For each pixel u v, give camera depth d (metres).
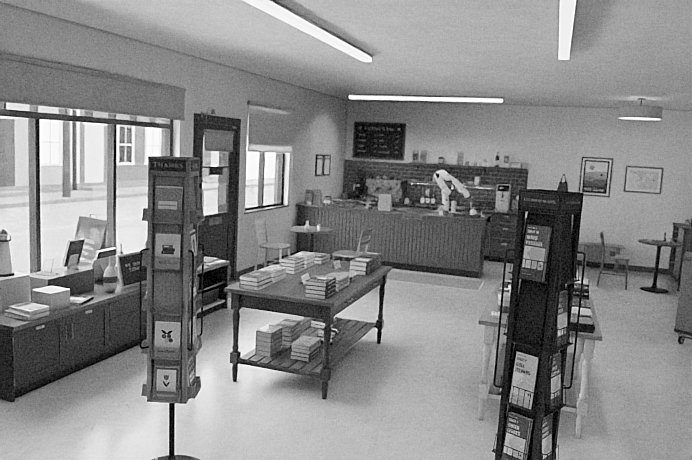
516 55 5.763
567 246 2.605
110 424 3.855
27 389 4.241
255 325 6.204
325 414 4.191
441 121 11.371
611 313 7.418
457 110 11.249
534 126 10.818
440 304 7.474
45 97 4.885
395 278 8.877
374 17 4.470
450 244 9.265
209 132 7.301
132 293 5.159
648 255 10.394
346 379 4.860
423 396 4.590
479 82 8.012
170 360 3.125
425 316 6.883
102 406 4.111
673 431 4.142
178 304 3.031
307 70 7.713
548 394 2.545
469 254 9.183
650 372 5.335
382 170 11.847
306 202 10.157
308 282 4.390
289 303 4.465
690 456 3.781
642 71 6.241
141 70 6.049
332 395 4.526
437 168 11.479
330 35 5.094
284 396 4.461
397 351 5.614
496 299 4.716
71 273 4.851
